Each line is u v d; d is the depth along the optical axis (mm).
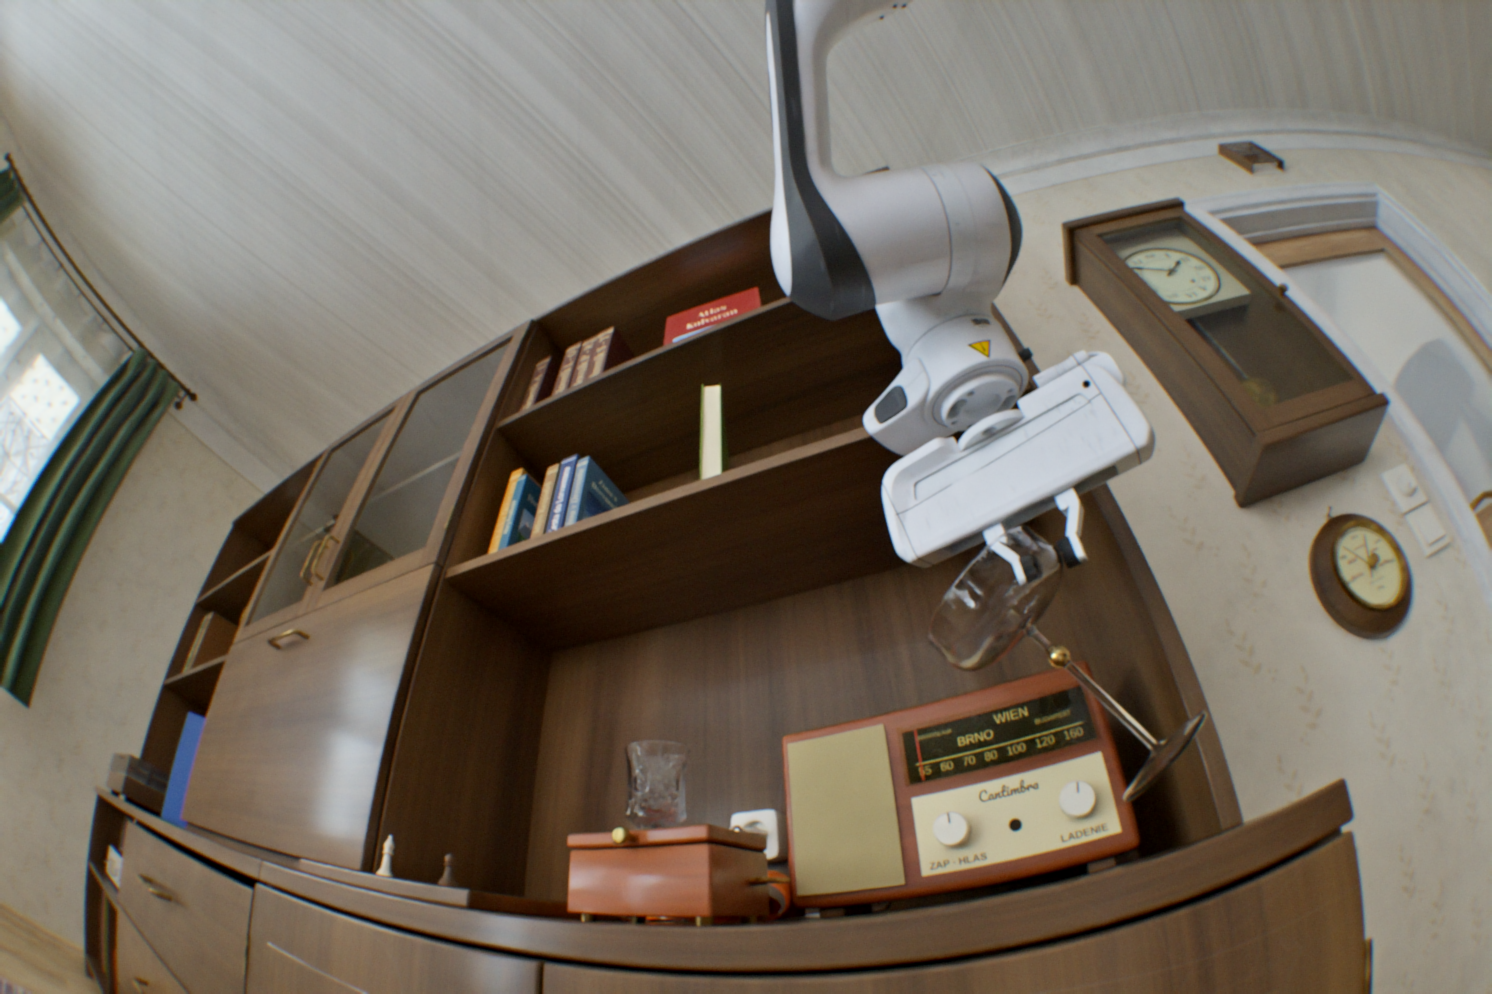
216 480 1951
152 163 1042
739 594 897
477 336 1908
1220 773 302
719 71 1257
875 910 540
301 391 2006
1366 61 607
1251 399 592
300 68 1021
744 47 1203
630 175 1494
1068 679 445
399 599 823
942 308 389
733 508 731
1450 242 533
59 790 879
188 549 1760
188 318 1607
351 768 652
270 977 329
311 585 1028
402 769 660
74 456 1139
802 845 477
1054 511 637
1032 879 535
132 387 1451
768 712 805
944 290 372
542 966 279
